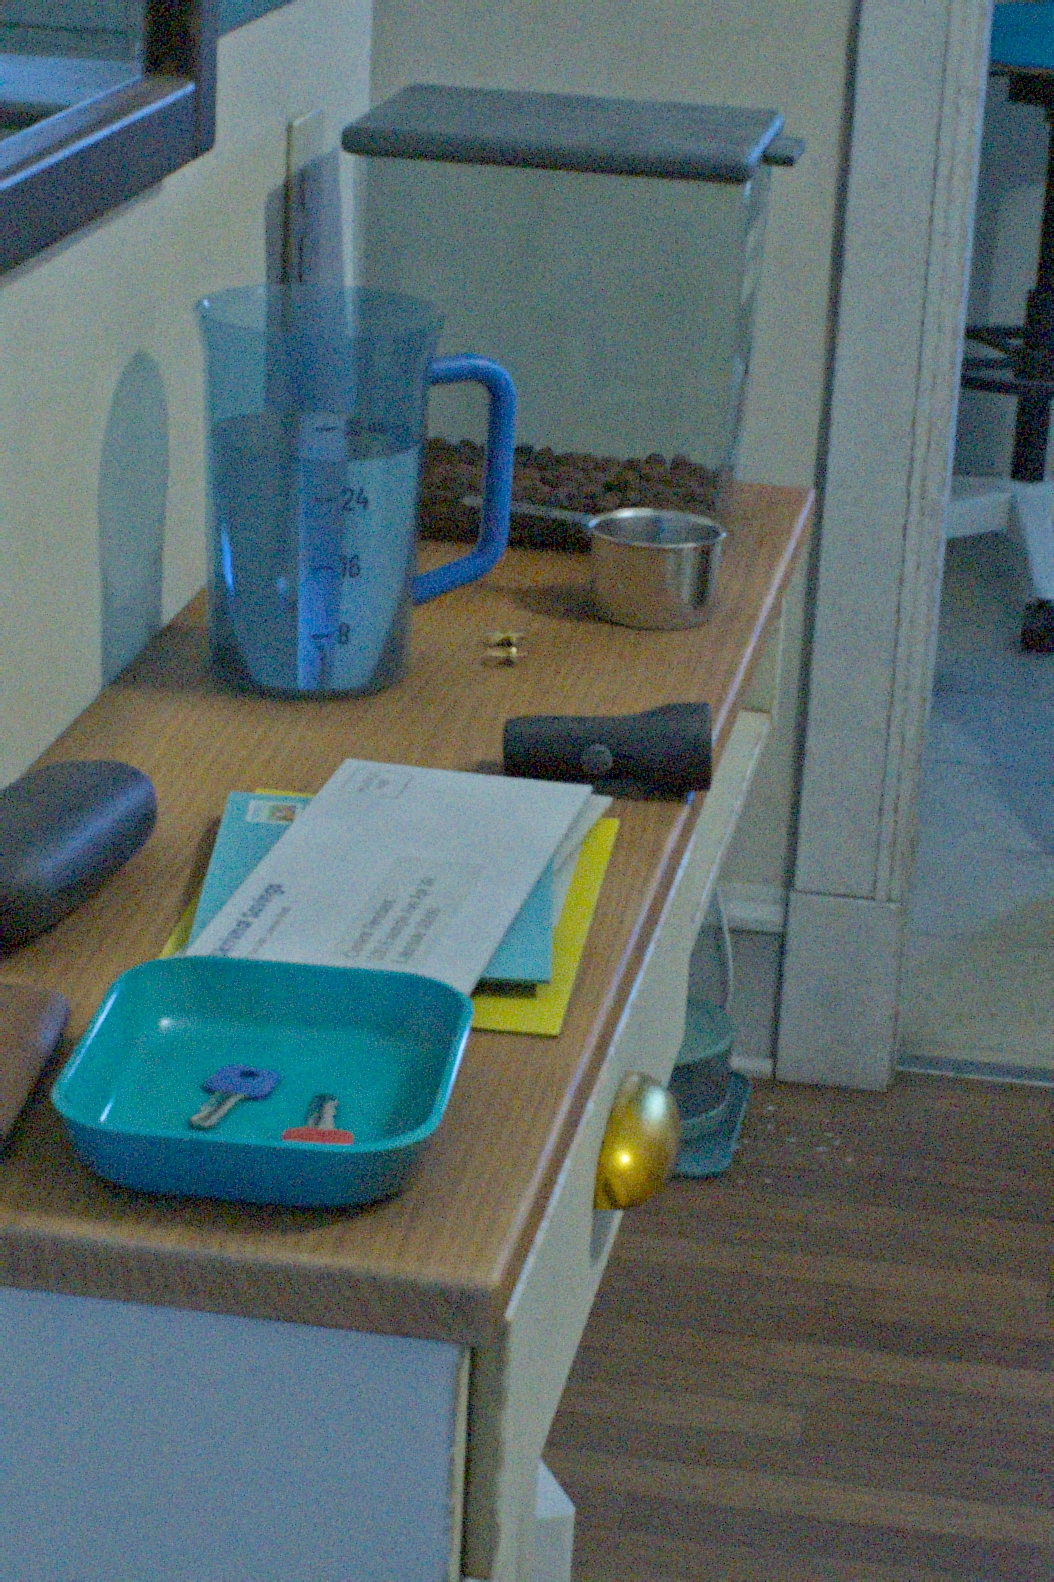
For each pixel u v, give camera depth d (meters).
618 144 1.811
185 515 1.757
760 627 1.783
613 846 1.468
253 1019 1.257
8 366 1.447
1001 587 5.328
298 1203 1.132
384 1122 1.193
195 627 1.729
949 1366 3.024
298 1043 1.251
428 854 1.411
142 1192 1.143
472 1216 1.139
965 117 3.242
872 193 3.277
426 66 3.329
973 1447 2.895
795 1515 2.781
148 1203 1.136
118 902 1.381
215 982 1.259
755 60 3.277
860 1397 2.965
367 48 2.063
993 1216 3.302
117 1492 1.154
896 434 3.345
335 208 2.023
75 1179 1.150
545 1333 1.222
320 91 1.955
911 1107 3.526
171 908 1.378
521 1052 1.264
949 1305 3.129
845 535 3.383
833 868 3.491
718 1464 2.850
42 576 1.525
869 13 3.226
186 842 1.448
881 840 3.471
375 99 3.347
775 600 1.848
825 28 3.257
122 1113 1.188
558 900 1.400
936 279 3.289
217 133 1.742
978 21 3.232
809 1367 3.010
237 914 1.339
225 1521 1.151
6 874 1.302
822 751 3.455
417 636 1.733
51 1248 1.118
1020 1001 3.799
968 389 5.605
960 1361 3.033
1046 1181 3.379
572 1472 2.827
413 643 1.722
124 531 1.648
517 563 1.865
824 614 3.411
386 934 1.329
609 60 3.299
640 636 1.751
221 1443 1.142
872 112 3.254
